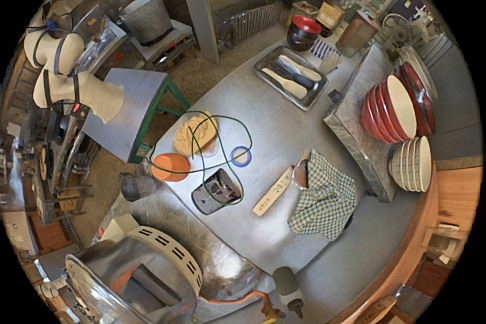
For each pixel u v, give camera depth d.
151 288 0.119
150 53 0.828
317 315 0.134
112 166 1.147
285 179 0.345
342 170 0.352
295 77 0.376
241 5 0.919
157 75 0.453
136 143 0.443
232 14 0.981
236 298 0.301
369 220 0.255
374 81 0.253
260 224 0.337
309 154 0.358
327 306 0.141
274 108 0.373
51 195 0.459
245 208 0.342
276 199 0.345
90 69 0.418
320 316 0.126
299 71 0.365
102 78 0.546
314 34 0.288
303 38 0.316
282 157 0.357
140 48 0.843
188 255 0.287
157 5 0.539
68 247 0.682
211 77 1.250
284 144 0.361
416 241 0.083
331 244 0.318
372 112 0.172
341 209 0.307
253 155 0.358
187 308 0.147
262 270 0.321
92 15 0.294
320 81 0.375
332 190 0.312
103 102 0.349
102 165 1.148
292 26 0.306
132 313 0.061
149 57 0.827
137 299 0.089
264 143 0.362
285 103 0.375
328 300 0.156
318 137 0.364
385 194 0.220
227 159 0.357
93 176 1.130
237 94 0.378
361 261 0.181
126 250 0.171
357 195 0.342
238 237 0.332
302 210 0.324
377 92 0.152
